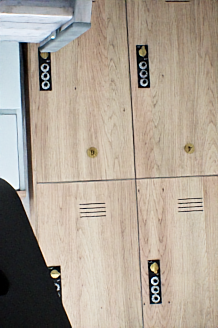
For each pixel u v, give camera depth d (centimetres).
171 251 288.9
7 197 6.0
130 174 288.6
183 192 291.2
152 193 289.4
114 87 290.0
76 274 282.9
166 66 293.7
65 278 282.2
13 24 129.6
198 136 293.6
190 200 291.4
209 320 289.3
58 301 5.6
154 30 294.0
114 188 287.3
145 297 286.2
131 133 289.8
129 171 288.6
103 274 284.4
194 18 296.8
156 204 289.3
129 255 286.4
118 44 291.4
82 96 287.9
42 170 283.7
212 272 290.8
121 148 288.8
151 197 289.2
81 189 285.4
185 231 290.3
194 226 290.9
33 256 5.8
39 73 285.7
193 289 289.2
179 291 288.3
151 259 287.6
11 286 5.4
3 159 282.0
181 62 294.7
